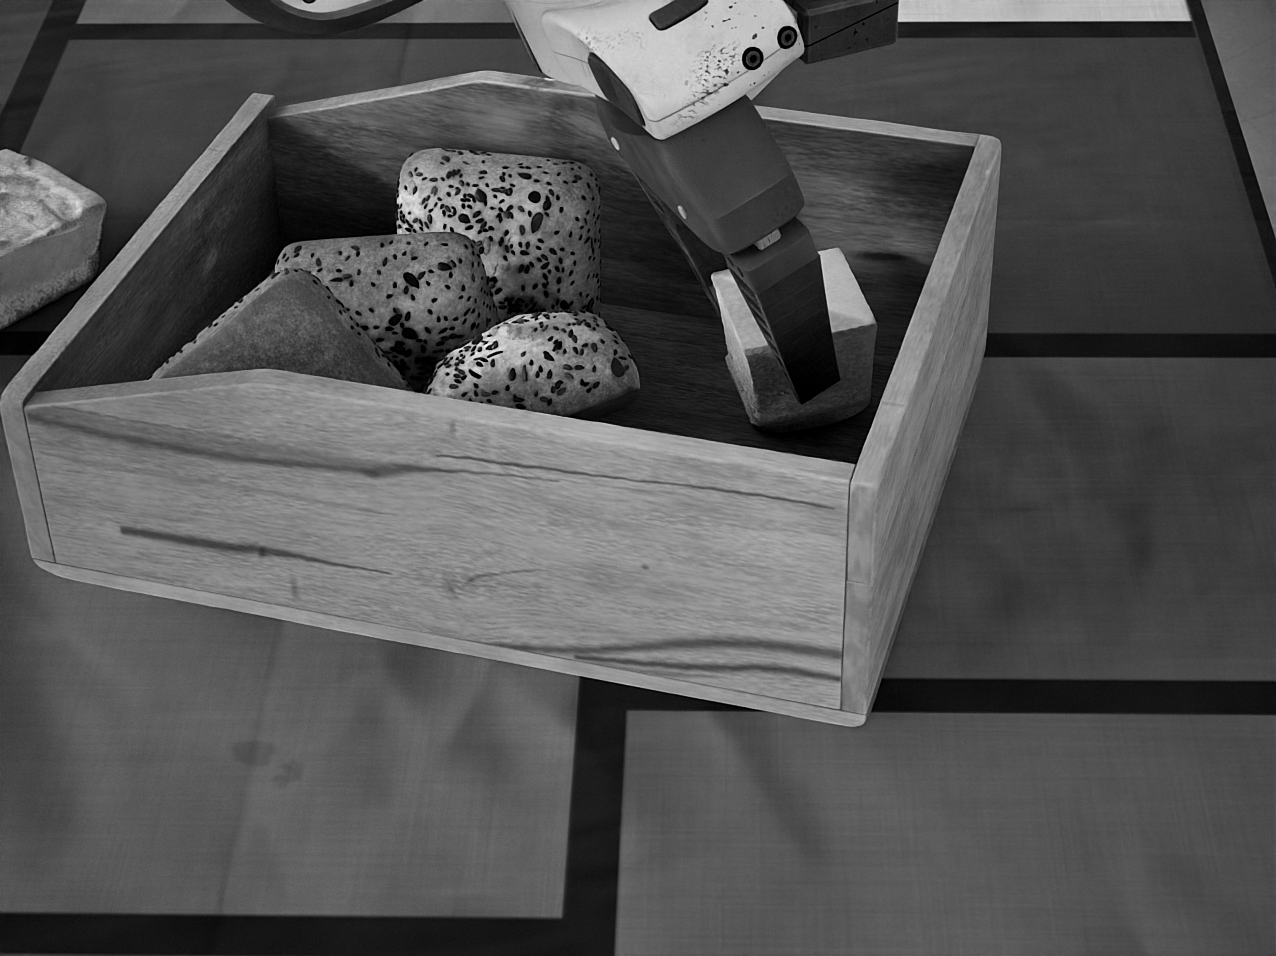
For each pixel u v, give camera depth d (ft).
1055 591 3.329
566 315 3.303
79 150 4.284
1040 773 3.061
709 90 2.881
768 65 2.900
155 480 3.222
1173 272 3.927
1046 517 3.452
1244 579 3.341
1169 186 4.128
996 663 3.220
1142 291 3.886
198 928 2.888
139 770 3.094
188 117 4.366
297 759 3.104
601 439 2.969
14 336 3.845
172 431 3.161
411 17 4.644
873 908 2.894
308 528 3.194
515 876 2.943
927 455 3.276
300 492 3.160
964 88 4.398
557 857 2.966
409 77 4.465
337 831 3.006
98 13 4.679
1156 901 2.894
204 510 3.229
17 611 3.335
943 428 3.392
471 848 2.980
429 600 3.209
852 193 3.591
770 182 3.138
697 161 3.135
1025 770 3.066
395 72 4.480
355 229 3.890
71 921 2.900
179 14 4.670
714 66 2.875
